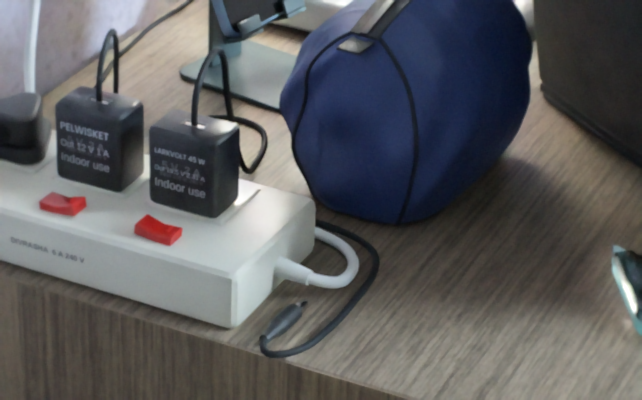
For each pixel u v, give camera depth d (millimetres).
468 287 1018
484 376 944
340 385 941
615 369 953
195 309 973
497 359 957
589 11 1128
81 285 1006
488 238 1065
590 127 1181
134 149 1019
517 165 1143
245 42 1278
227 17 1189
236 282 957
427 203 1059
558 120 1199
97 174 1018
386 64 1024
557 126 1192
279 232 995
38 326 1016
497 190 1115
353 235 1048
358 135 1043
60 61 1245
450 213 1088
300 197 1026
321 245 1052
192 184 992
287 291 1008
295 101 1070
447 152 1041
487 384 937
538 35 1199
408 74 1025
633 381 943
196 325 976
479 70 1050
